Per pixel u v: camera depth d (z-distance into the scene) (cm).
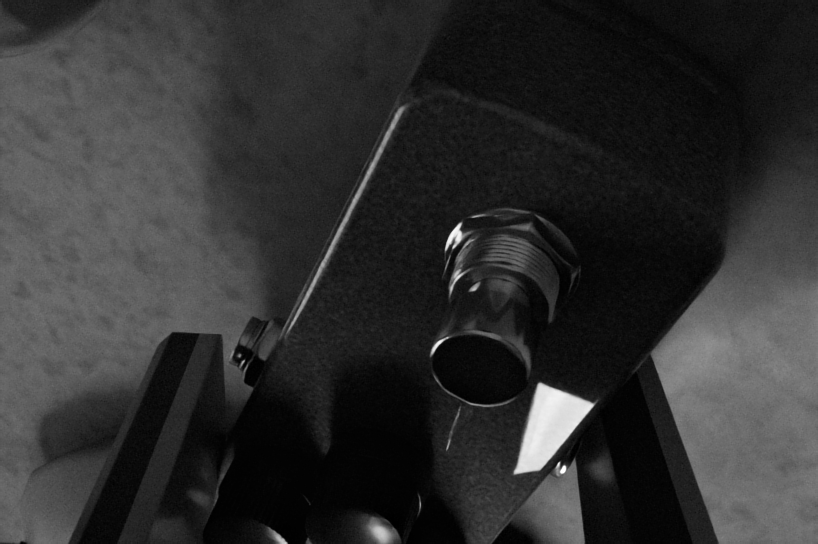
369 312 14.4
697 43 14.9
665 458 14.4
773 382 17.8
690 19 14.7
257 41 16.5
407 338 14.5
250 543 15.5
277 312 19.6
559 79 12.9
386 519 14.5
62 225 19.6
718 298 17.2
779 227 16.2
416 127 12.6
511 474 15.5
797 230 16.1
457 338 11.7
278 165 17.7
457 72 12.5
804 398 17.9
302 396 15.6
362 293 14.2
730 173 13.5
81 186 19.0
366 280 14.1
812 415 18.0
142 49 17.1
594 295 13.3
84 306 20.7
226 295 19.7
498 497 15.8
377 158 13.0
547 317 12.7
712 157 13.3
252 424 16.2
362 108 16.7
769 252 16.5
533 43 13.3
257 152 17.7
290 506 15.6
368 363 14.9
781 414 18.2
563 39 13.5
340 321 14.6
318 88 16.7
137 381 21.6
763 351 17.5
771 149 15.5
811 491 19.0
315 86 16.7
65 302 20.8
